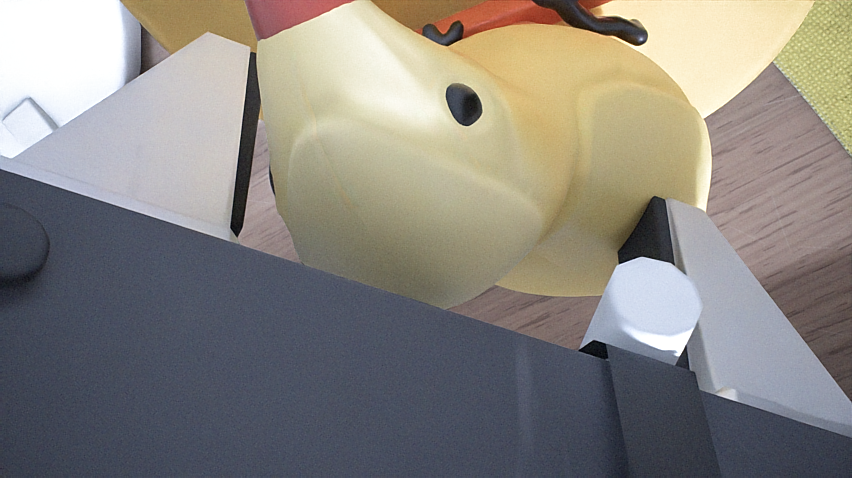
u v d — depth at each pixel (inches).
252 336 3.80
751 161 19.13
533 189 5.21
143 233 3.86
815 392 5.85
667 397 4.26
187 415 3.54
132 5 7.42
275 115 4.88
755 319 6.05
